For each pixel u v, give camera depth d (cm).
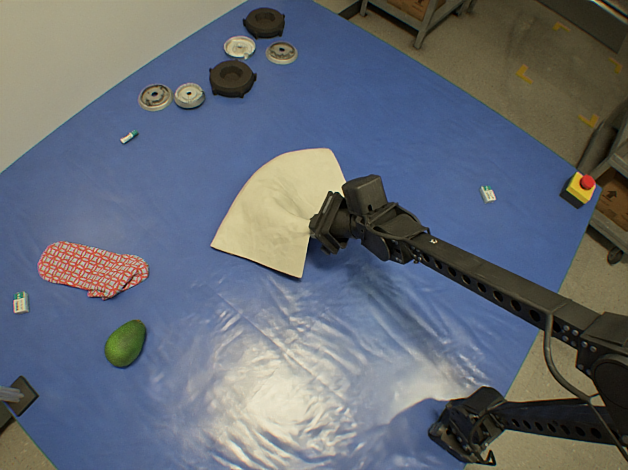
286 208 88.8
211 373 81.1
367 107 116.0
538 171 113.2
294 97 114.8
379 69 123.6
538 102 235.7
